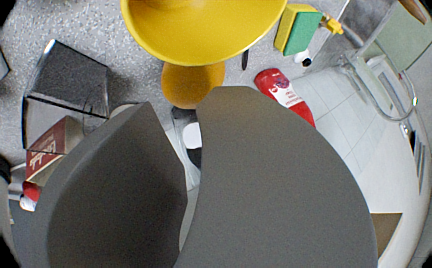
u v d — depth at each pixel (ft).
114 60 0.391
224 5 0.276
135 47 0.400
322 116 1.217
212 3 0.296
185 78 0.426
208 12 0.301
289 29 0.538
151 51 0.172
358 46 1.316
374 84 1.604
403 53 1.802
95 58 0.331
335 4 0.482
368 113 1.312
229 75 0.839
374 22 0.828
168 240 0.201
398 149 1.178
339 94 1.356
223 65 0.483
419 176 1.049
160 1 0.289
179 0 0.315
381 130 1.238
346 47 1.210
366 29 1.038
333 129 1.174
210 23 0.291
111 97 0.524
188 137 0.743
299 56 0.897
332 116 1.228
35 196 0.418
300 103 0.856
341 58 1.297
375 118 1.300
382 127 1.260
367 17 0.885
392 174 1.024
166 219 0.211
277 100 0.893
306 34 0.558
